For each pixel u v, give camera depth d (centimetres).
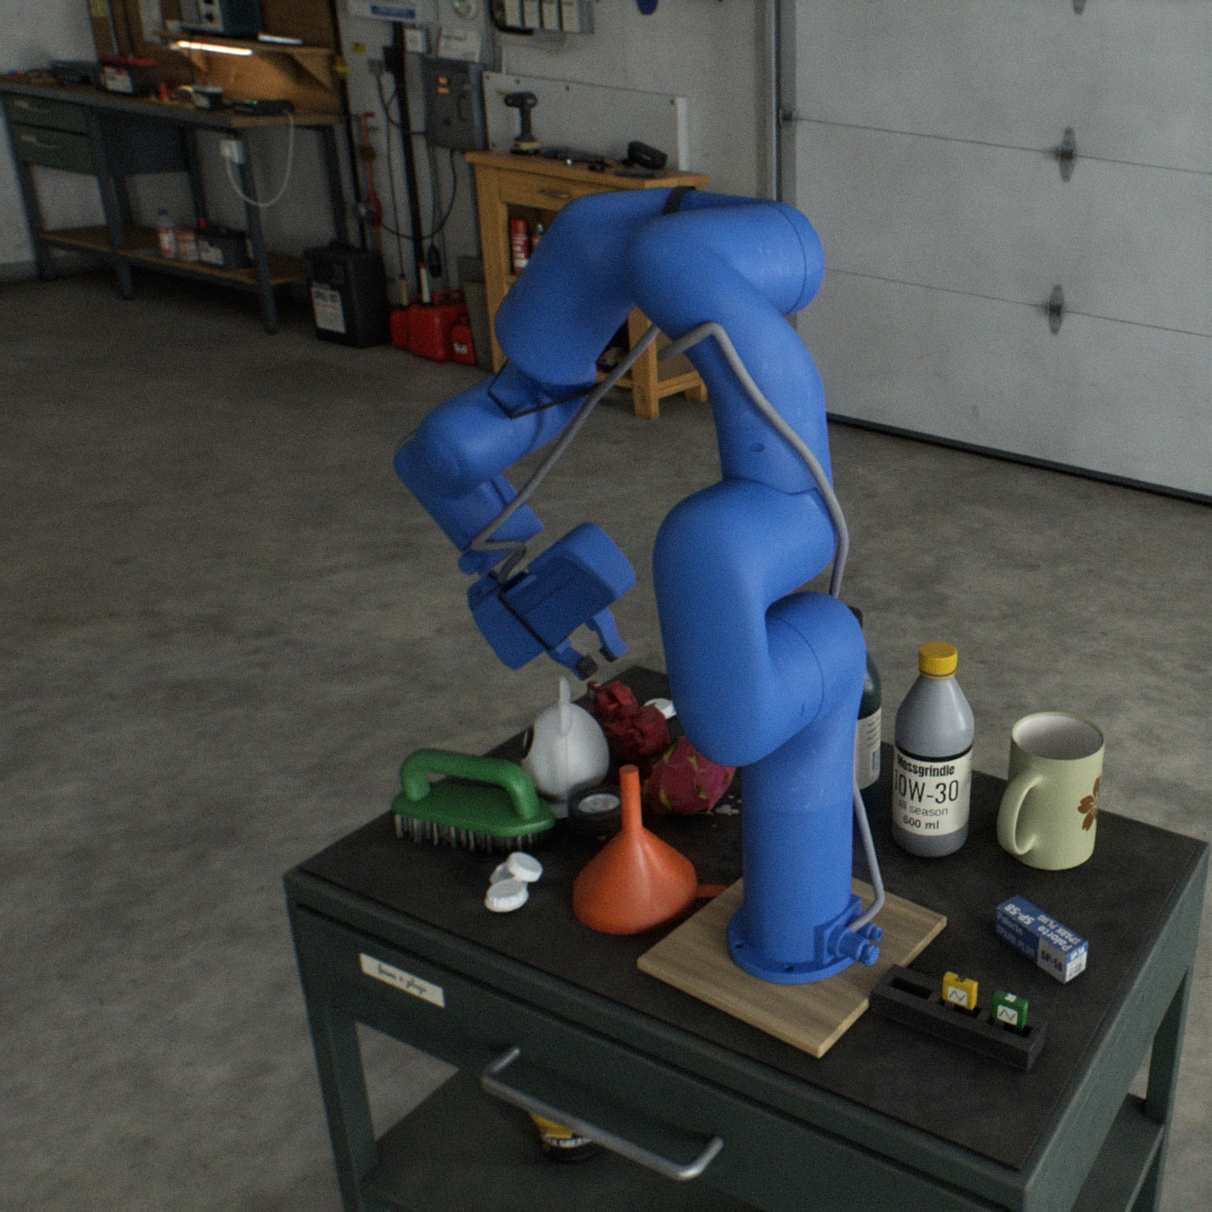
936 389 512.7
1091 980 114.8
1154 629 380.3
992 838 133.3
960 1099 100.8
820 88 489.3
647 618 357.0
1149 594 403.7
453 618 346.5
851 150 492.8
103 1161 183.9
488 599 126.0
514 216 534.9
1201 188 445.7
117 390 494.1
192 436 455.7
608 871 115.7
